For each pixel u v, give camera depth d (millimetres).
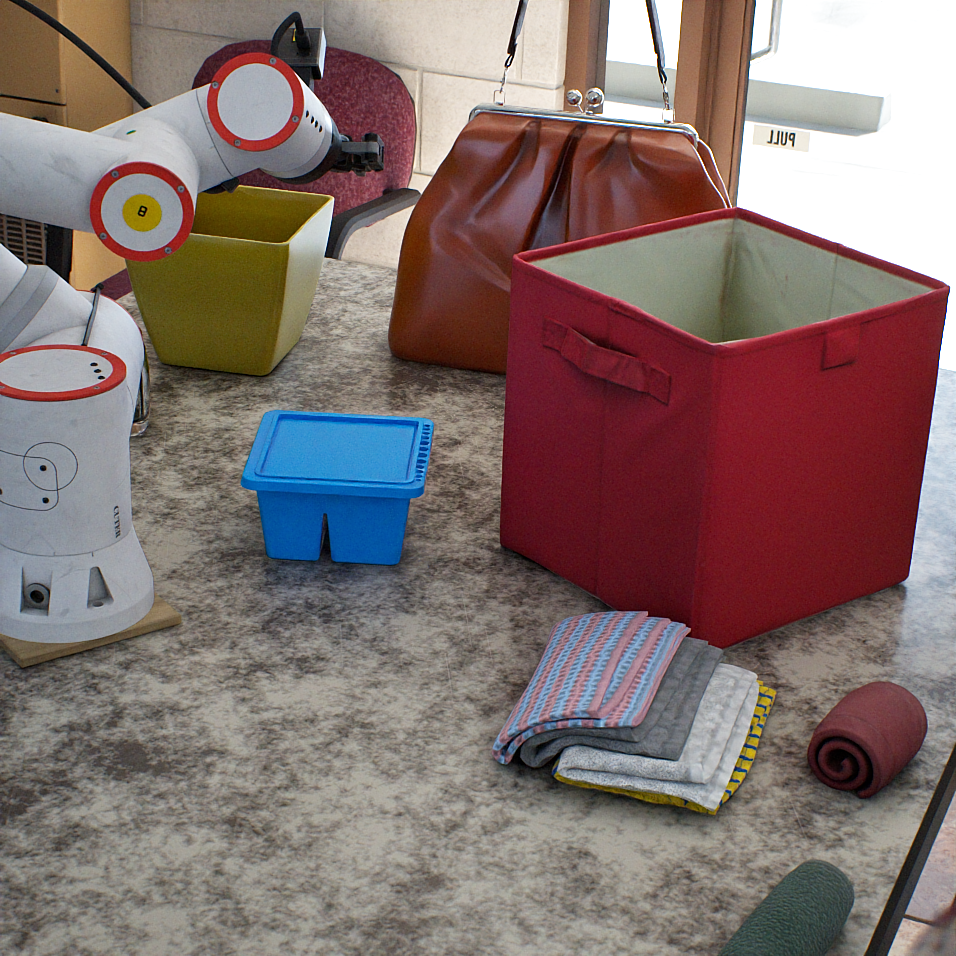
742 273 1978
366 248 4180
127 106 4253
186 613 1793
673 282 1951
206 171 1706
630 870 1475
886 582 1874
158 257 1617
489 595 1844
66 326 1789
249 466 1860
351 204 3984
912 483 1845
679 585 1732
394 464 1880
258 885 1442
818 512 1774
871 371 1748
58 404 1648
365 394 2256
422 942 1391
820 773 1584
